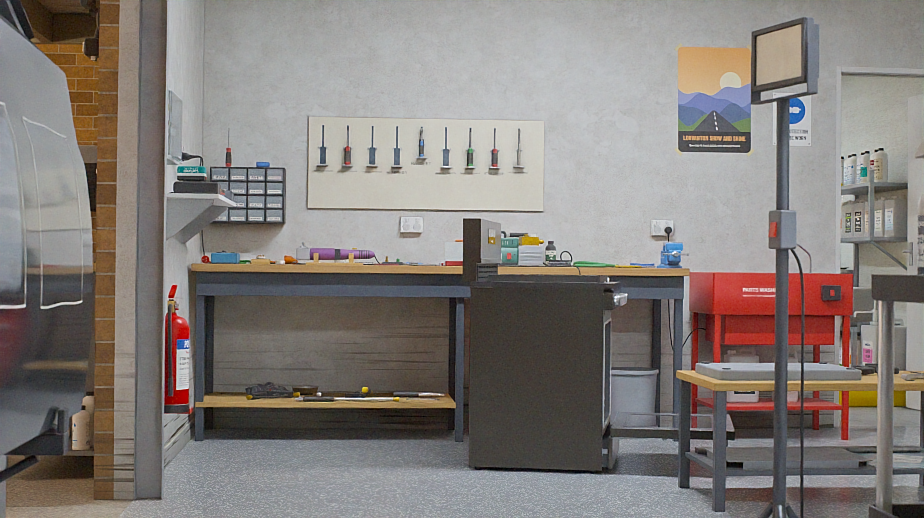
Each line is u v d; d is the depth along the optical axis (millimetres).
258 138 7531
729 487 5652
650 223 7699
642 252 7694
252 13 7534
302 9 7556
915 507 2204
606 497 5389
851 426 7857
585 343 5993
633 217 7691
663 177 7707
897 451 5619
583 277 6005
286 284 6961
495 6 7640
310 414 7529
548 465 6013
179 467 6049
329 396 7029
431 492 5471
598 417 5981
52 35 9235
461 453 6614
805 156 7772
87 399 5767
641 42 7703
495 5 7640
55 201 2306
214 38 7517
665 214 7706
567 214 7662
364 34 7581
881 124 9803
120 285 5203
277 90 7541
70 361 2440
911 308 8839
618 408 7225
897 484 5745
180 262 6605
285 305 7535
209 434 7226
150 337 5263
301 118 7550
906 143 9352
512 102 7643
